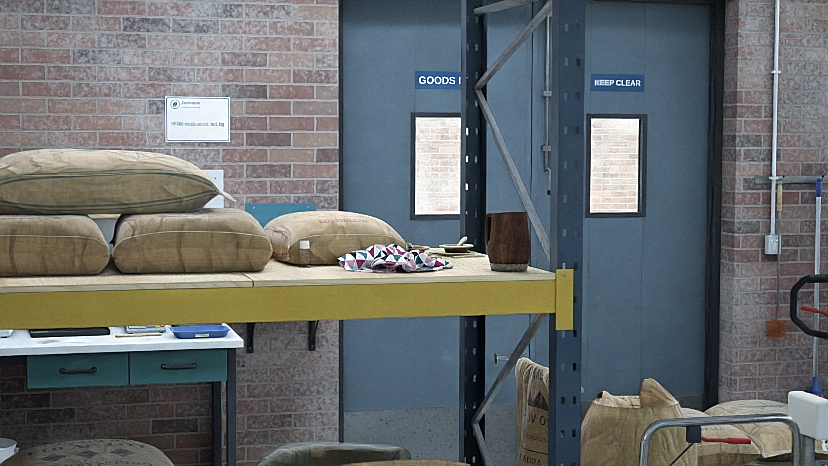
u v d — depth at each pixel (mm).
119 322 3908
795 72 7489
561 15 4178
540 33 7321
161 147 6666
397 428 7262
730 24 7471
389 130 7149
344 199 7113
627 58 7454
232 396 6248
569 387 4263
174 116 6668
